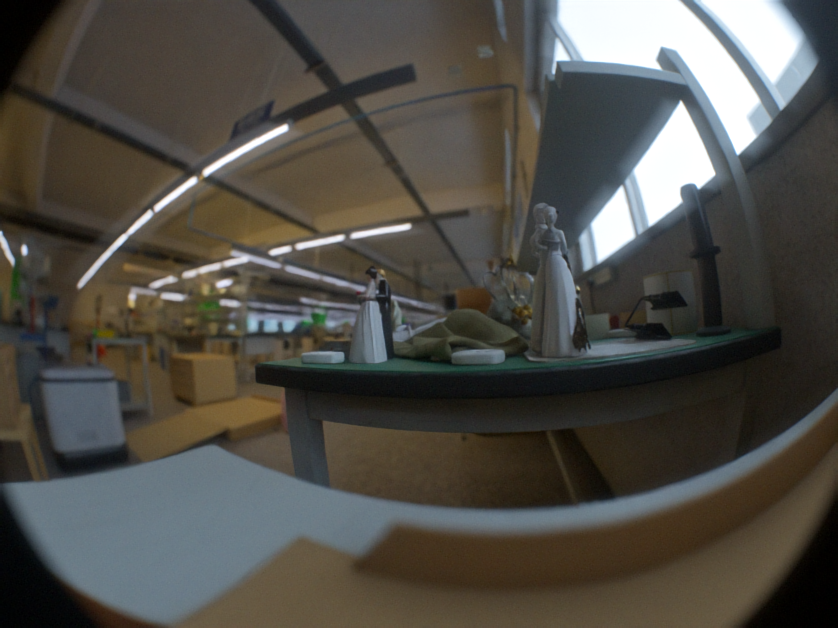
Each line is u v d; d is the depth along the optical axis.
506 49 2.021
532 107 1.818
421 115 4.274
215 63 2.325
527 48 1.392
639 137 0.410
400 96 3.782
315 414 0.351
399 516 0.110
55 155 1.729
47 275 1.345
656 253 0.579
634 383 0.218
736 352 0.176
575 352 0.267
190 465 0.125
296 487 0.130
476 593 0.055
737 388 0.190
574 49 0.942
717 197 0.301
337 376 0.308
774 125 0.101
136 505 0.063
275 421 2.108
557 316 0.292
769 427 0.152
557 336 0.283
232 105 3.257
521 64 1.655
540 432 1.830
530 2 0.999
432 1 2.077
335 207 7.811
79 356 3.523
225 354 6.902
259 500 0.109
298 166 5.478
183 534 0.062
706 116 0.206
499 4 1.693
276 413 2.164
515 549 0.056
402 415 0.317
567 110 0.383
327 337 8.358
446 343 0.333
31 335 0.533
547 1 0.934
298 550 0.075
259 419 1.947
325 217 8.143
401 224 4.847
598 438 1.017
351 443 1.861
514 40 1.592
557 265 0.311
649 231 0.582
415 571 0.063
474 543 0.060
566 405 0.266
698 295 0.406
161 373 3.794
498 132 4.727
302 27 2.231
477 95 3.767
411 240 11.393
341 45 2.656
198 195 5.743
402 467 1.487
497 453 1.587
